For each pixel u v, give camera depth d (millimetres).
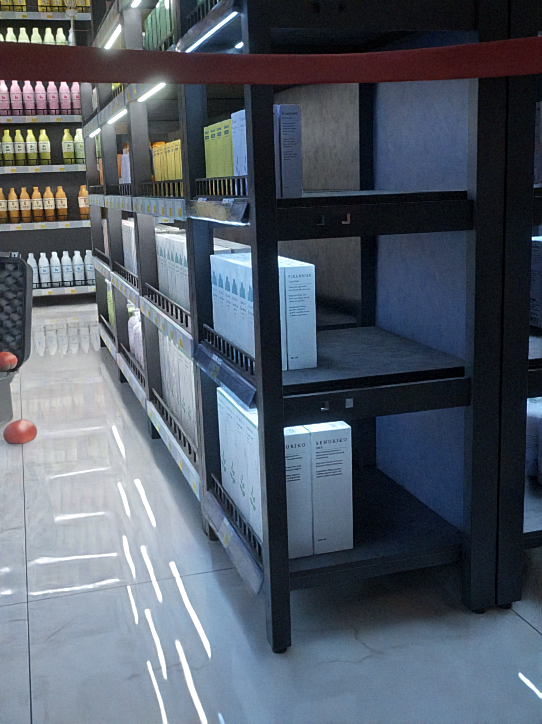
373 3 1186
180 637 1400
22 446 2480
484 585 1425
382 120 1645
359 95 1671
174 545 1759
